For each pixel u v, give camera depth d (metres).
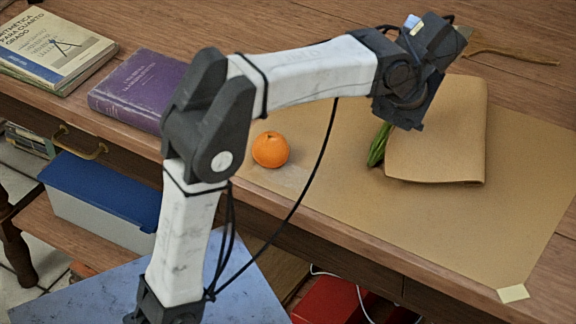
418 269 1.192
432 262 1.190
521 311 1.124
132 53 1.577
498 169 1.309
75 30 1.587
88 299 1.280
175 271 1.045
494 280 1.160
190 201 0.982
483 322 1.254
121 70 1.481
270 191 1.306
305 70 0.971
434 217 1.247
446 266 1.182
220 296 1.270
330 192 1.295
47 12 1.635
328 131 1.121
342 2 1.657
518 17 1.589
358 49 1.022
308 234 1.375
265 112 0.958
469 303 1.175
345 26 1.600
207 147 0.921
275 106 0.974
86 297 1.283
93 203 1.917
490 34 1.556
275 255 1.923
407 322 1.795
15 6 1.713
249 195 1.319
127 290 1.288
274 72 0.949
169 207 1.007
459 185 1.290
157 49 1.582
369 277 1.352
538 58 1.485
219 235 1.356
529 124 1.377
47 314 1.265
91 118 1.453
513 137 1.358
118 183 1.950
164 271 1.052
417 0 1.647
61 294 1.290
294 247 1.422
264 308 1.250
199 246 1.044
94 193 1.932
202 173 0.940
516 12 1.601
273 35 1.593
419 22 1.093
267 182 1.318
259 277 1.291
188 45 1.585
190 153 0.937
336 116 1.418
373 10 1.631
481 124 1.335
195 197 0.981
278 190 1.304
